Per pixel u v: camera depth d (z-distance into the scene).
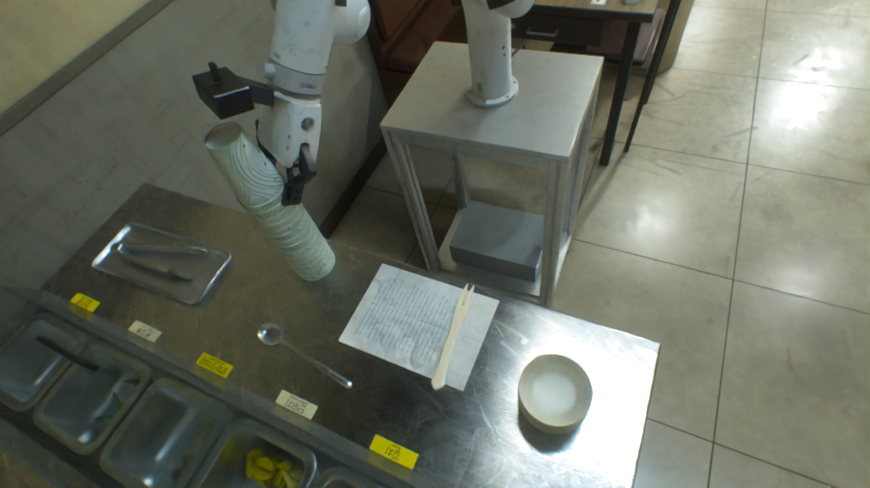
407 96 1.130
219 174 1.390
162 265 0.931
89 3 0.968
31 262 0.995
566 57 1.119
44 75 0.930
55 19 0.922
